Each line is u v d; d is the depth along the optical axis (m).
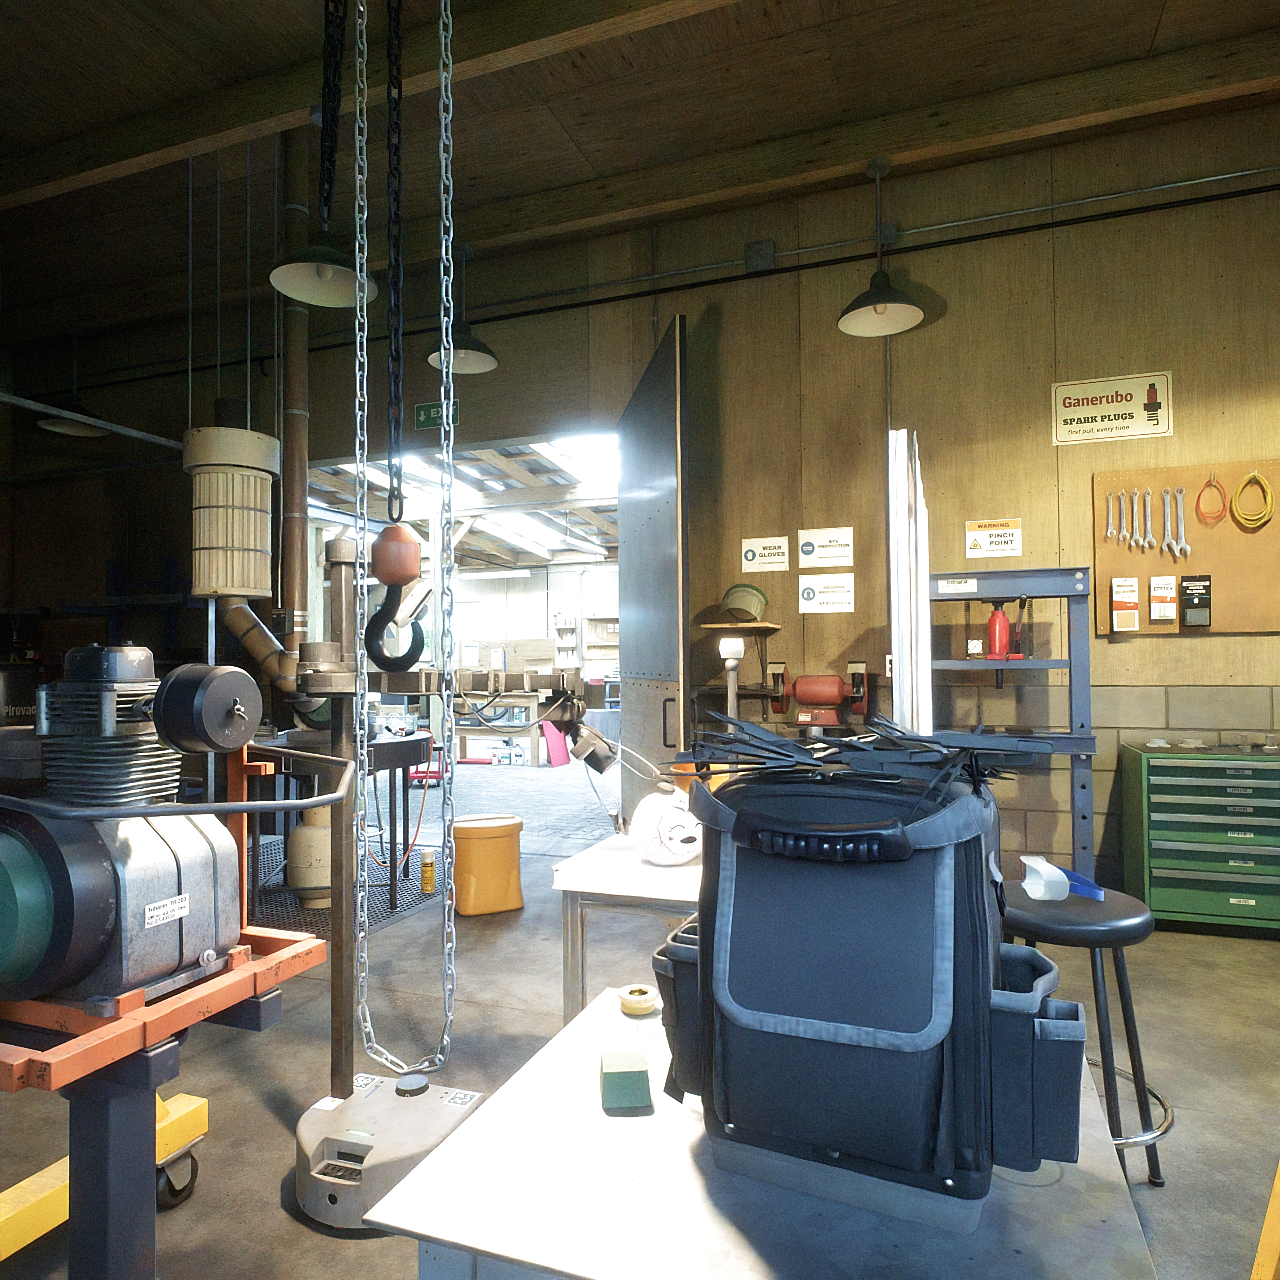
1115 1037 2.553
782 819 0.661
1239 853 3.425
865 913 0.647
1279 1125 2.065
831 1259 0.611
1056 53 3.509
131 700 1.077
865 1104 0.625
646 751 3.991
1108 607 4.003
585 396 4.988
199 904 1.075
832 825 0.641
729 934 0.685
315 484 10.407
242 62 3.519
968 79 3.661
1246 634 3.834
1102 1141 0.757
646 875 1.677
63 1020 0.994
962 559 4.254
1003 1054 0.643
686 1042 0.758
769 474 4.601
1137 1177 1.863
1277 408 3.809
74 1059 0.876
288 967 1.157
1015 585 3.780
